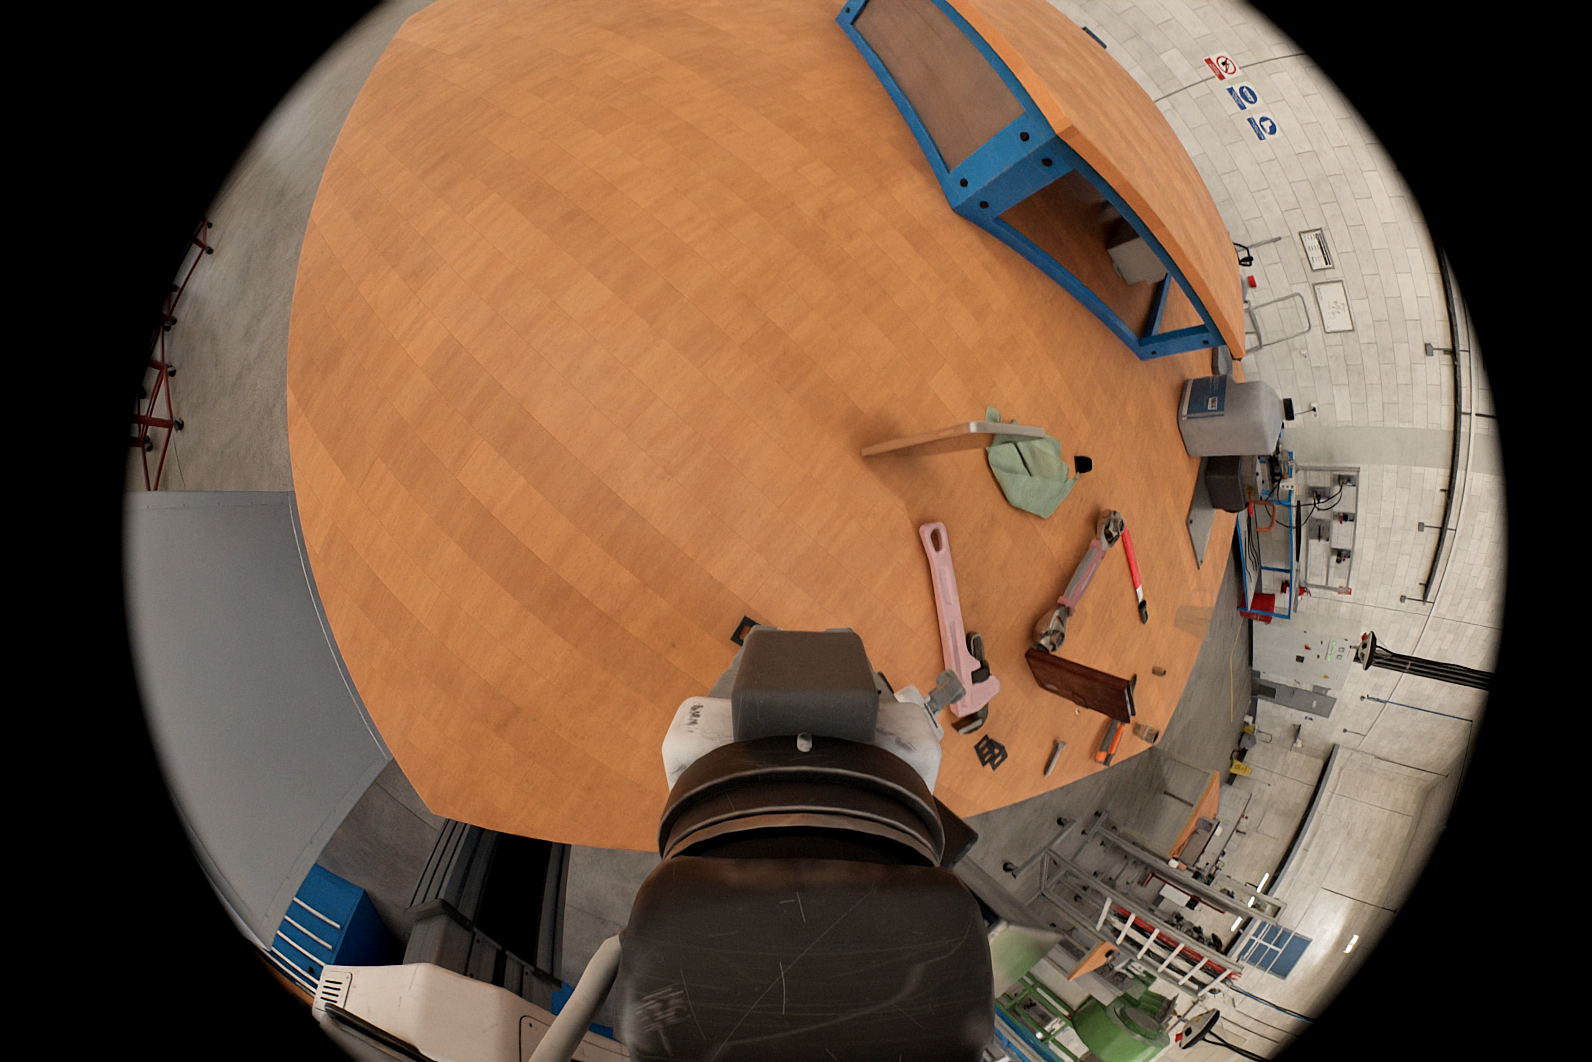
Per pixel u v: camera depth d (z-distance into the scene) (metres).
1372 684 2.009
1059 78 0.215
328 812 0.411
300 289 0.146
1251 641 4.106
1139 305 0.617
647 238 0.308
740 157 0.326
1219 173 1.177
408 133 0.156
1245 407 0.518
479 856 0.358
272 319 0.445
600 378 0.310
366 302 0.201
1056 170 0.298
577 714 0.321
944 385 0.433
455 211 0.224
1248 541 2.978
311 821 0.328
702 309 0.335
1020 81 0.219
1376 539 1.575
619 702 0.335
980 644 0.454
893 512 0.420
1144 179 0.270
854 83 0.360
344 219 0.153
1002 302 0.462
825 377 0.383
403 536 0.251
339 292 0.180
